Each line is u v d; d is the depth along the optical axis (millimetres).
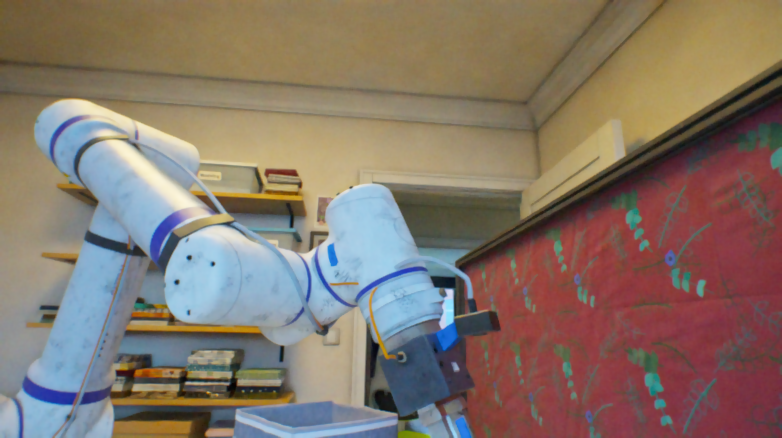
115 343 930
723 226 589
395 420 958
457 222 4545
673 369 665
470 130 2803
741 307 557
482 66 2406
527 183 2734
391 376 483
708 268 610
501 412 1345
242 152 2600
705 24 1539
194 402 1961
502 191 2728
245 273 468
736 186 572
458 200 4574
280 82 2604
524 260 1227
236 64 2438
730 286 574
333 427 850
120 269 895
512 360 1279
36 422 847
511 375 1281
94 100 2577
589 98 2251
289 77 2551
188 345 2311
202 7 2012
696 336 625
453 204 4575
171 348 2298
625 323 782
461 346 1758
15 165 2437
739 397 554
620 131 1776
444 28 2114
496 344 1414
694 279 633
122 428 1914
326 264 563
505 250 1374
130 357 2036
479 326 484
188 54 2358
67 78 2536
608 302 834
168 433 1923
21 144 2468
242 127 2638
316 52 2317
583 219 934
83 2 1997
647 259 733
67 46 2314
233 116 2648
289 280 523
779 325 508
